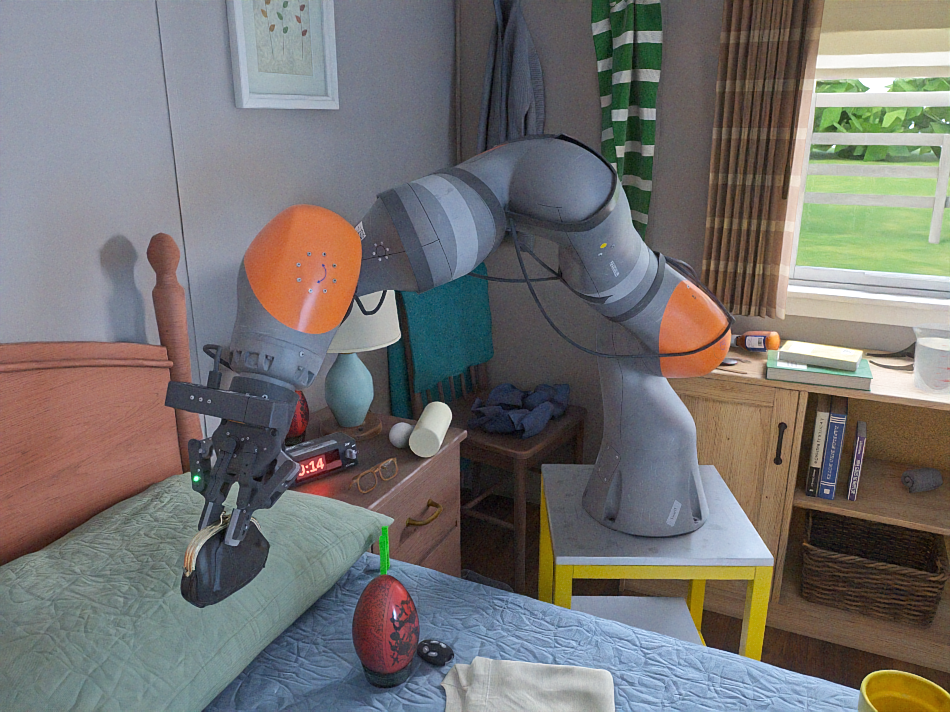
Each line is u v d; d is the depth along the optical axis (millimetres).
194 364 1571
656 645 1085
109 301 1365
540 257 2477
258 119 1646
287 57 1697
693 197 2215
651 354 1257
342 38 1873
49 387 1211
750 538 1364
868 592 1959
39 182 1217
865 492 1976
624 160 2234
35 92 1191
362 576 1250
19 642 900
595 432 2563
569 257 1117
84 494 1297
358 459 1665
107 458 1330
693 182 2203
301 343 817
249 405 749
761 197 2061
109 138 1322
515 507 2154
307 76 1764
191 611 960
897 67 1925
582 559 1309
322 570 1130
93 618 929
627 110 2128
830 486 1928
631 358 1335
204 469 829
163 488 1290
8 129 1161
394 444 1699
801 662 1939
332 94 1836
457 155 2492
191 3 1443
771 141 1996
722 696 990
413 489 1637
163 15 1386
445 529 1813
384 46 2041
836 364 1835
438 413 1737
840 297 2086
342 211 1967
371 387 1774
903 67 1919
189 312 1540
